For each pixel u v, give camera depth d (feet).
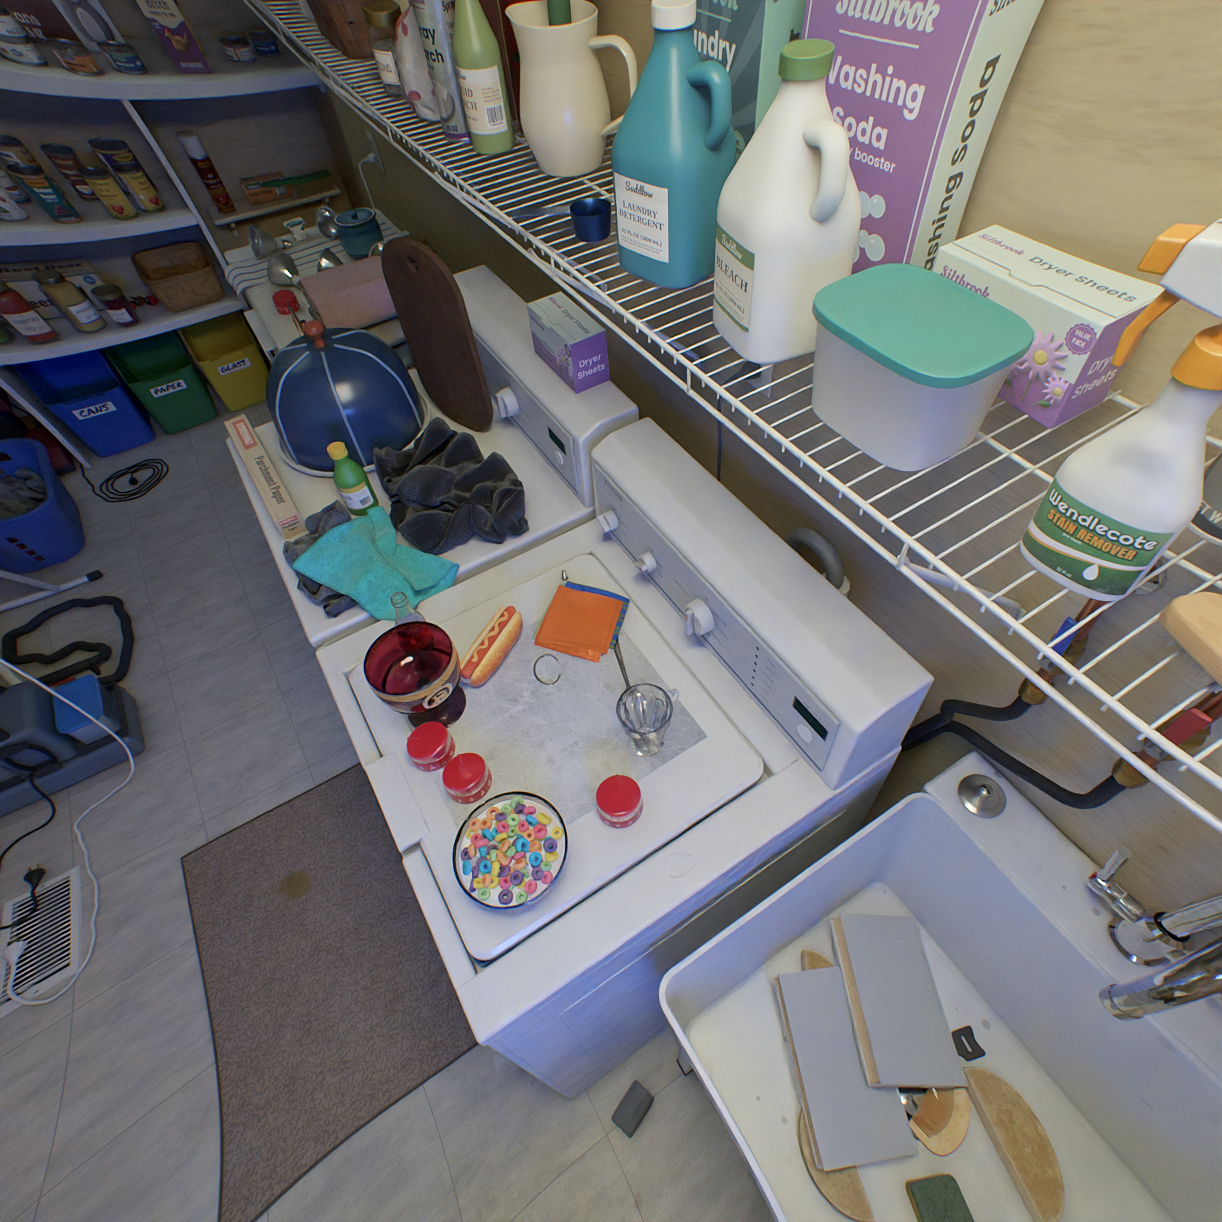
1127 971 2.978
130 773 6.893
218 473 9.749
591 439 4.217
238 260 7.537
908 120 2.095
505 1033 2.881
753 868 3.389
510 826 3.079
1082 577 1.664
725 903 3.535
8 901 6.309
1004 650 1.744
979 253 2.097
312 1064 5.338
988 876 3.332
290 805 6.626
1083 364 1.921
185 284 9.249
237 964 5.795
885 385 1.855
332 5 4.502
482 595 4.182
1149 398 2.158
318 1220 4.888
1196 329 2.002
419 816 3.311
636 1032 4.621
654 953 3.392
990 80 2.011
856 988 3.635
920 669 2.998
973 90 1.995
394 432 4.876
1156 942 2.842
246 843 6.421
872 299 1.959
